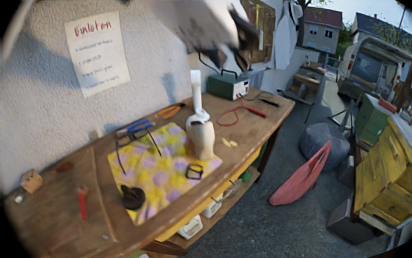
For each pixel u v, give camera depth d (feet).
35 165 0.827
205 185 1.101
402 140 0.996
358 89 4.261
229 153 1.408
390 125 1.553
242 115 2.024
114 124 1.706
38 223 0.395
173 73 2.109
